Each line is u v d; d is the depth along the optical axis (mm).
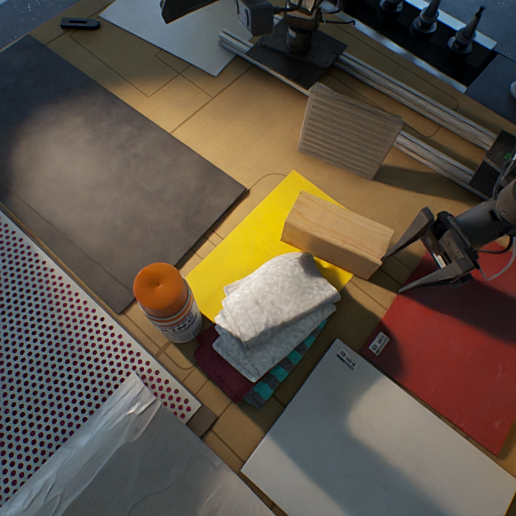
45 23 1072
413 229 577
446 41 1154
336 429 708
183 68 1031
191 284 809
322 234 763
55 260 815
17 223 843
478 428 723
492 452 709
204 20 1097
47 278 798
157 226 850
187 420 709
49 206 858
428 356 769
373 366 762
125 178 892
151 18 1091
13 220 845
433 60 1300
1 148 909
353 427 711
